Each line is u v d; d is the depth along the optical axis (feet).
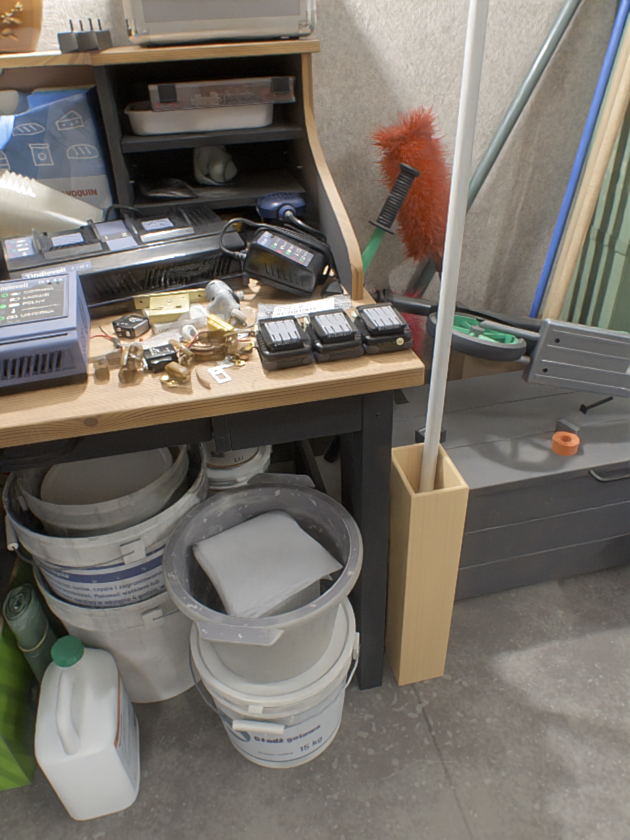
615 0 4.313
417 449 3.377
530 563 4.338
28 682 3.665
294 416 2.623
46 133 3.489
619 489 4.107
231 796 3.396
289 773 3.491
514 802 3.311
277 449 5.852
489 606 4.421
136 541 3.013
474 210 4.962
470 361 4.973
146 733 3.720
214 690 3.107
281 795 3.392
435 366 3.129
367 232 4.868
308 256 3.017
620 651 4.065
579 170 4.666
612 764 3.455
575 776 3.410
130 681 3.716
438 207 4.360
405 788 3.397
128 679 3.702
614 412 4.361
